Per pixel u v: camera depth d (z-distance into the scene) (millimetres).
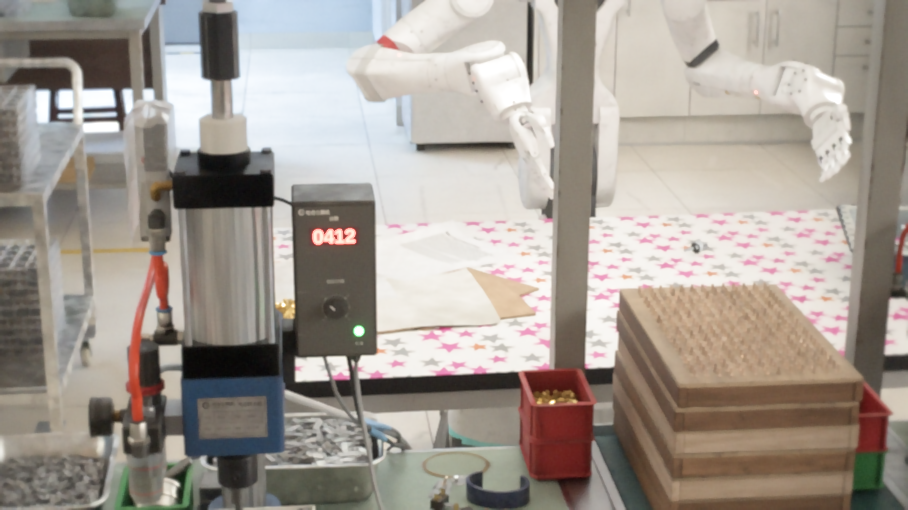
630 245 3039
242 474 1657
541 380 2181
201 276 1567
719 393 1873
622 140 7137
